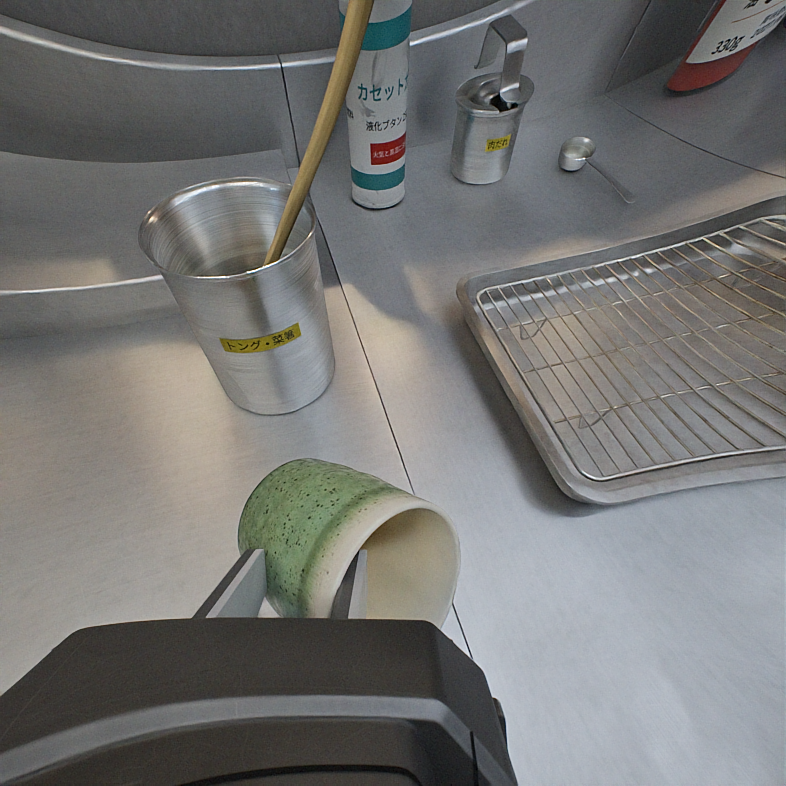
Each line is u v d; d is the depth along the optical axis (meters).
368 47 0.404
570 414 0.334
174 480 0.314
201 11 0.495
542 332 0.351
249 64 0.506
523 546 0.277
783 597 0.264
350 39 0.218
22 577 0.282
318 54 0.520
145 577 0.275
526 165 0.566
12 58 0.489
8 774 0.089
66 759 0.088
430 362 0.373
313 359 0.317
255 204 0.303
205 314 0.258
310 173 0.256
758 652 0.250
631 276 0.388
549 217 0.496
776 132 0.530
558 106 0.633
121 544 0.288
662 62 0.650
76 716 0.092
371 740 0.082
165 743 0.086
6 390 0.370
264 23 0.507
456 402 0.347
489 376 0.361
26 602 0.274
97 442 0.336
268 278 0.243
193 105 0.517
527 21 0.557
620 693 0.235
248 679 0.092
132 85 0.500
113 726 0.089
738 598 0.262
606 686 0.236
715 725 0.234
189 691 0.091
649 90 0.629
